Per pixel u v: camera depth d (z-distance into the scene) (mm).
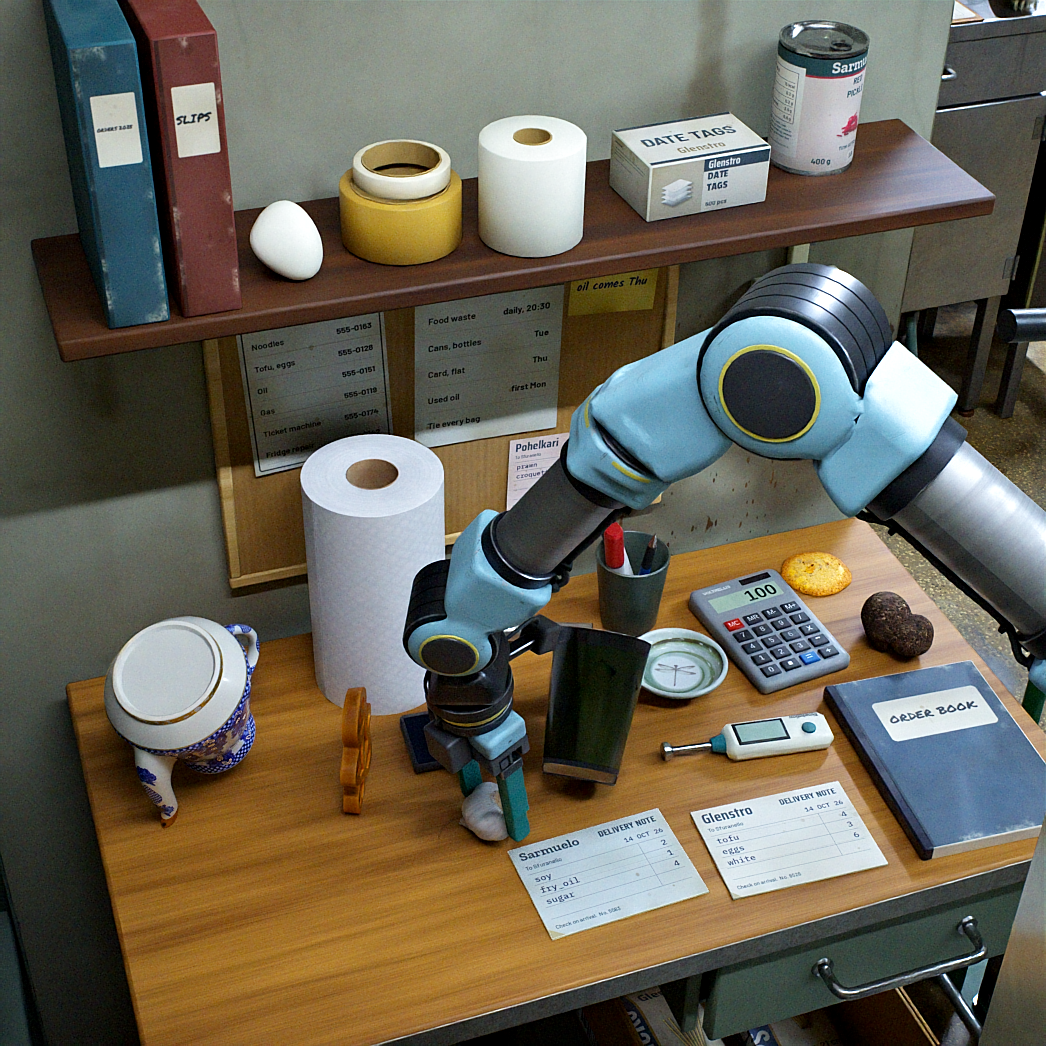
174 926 1383
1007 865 1456
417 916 1396
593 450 1107
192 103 1172
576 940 1380
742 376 1018
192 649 1401
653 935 1385
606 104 1469
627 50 1446
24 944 1825
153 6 1180
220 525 1591
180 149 1188
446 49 1390
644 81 1469
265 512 1585
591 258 1352
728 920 1399
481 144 1320
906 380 1029
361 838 1462
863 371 1012
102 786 1504
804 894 1422
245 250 1352
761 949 1401
